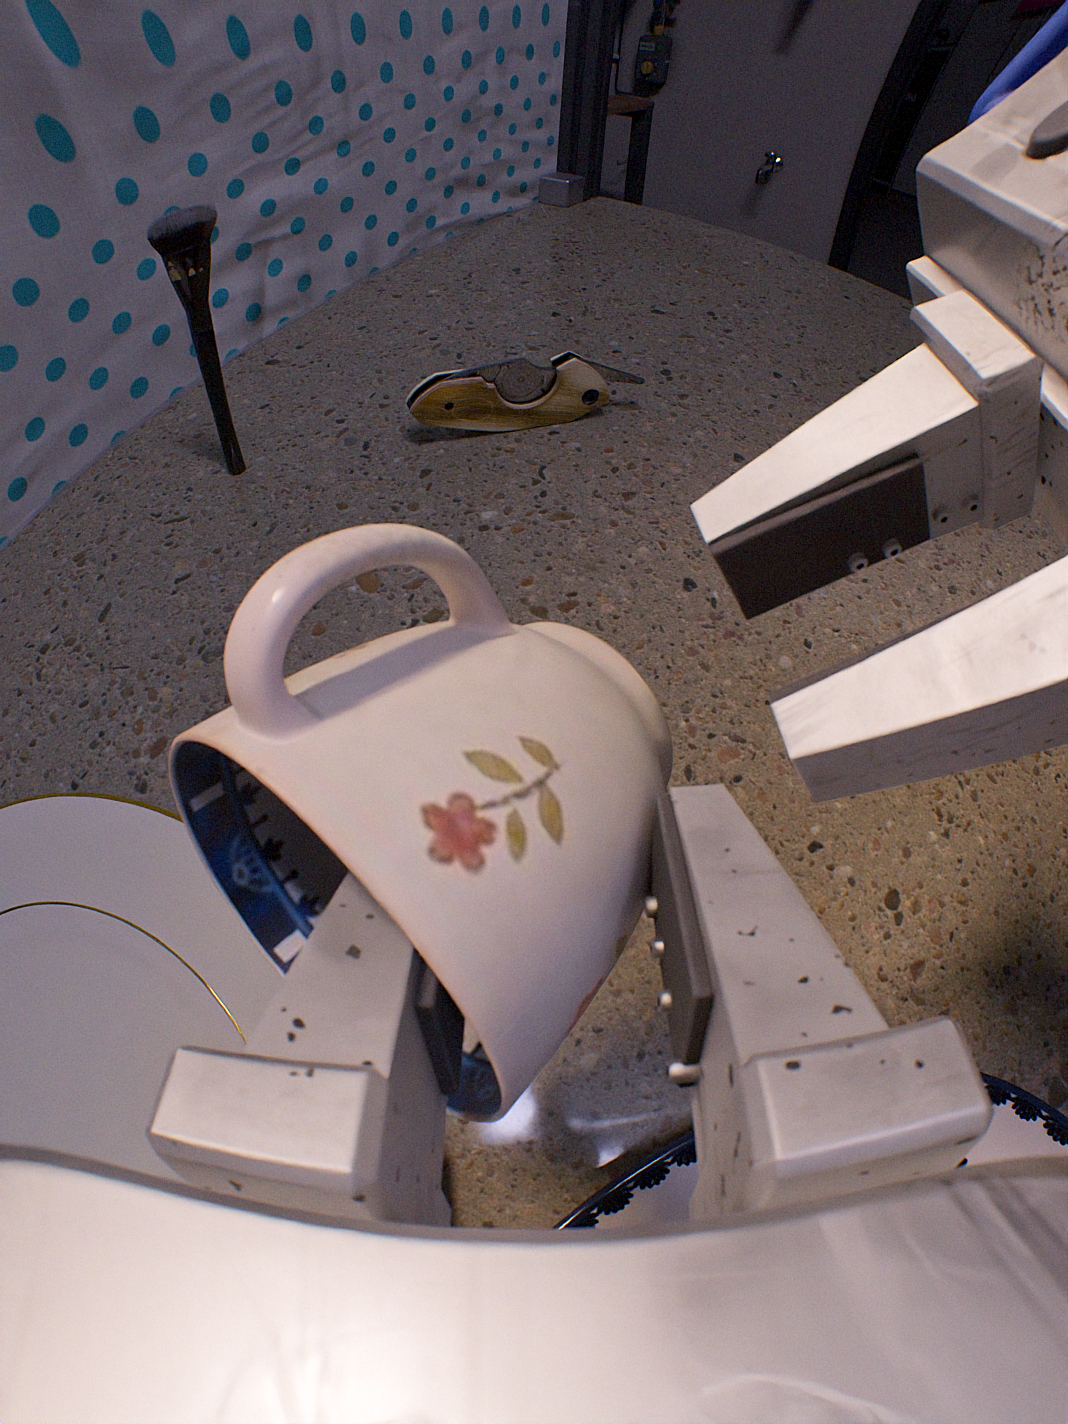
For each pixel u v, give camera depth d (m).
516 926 0.073
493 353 0.446
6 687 0.291
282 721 0.074
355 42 0.349
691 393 0.427
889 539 0.092
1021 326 0.074
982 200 0.068
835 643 0.316
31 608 0.319
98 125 0.262
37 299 0.279
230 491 0.365
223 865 0.114
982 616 0.067
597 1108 0.208
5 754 0.271
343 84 0.360
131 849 0.231
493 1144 0.201
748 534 0.089
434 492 0.364
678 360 0.451
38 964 0.213
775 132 1.481
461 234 0.588
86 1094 0.188
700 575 0.336
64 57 0.247
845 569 0.097
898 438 0.079
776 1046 0.052
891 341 0.512
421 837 0.071
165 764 0.273
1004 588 0.345
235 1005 0.207
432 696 0.084
